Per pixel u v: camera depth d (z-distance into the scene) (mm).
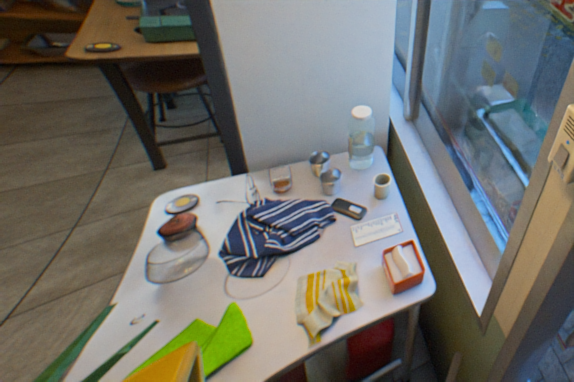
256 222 1178
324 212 1263
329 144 1530
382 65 1441
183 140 2025
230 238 1136
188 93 2270
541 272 797
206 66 1135
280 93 1300
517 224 855
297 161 1498
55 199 1927
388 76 1484
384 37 1377
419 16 1411
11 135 2157
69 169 2031
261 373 953
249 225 1178
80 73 2497
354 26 1297
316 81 1343
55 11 2368
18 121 2217
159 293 1050
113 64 1708
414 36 1450
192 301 1039
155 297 1044
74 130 2192
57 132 2178
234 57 1158
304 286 1093
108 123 2240
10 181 1988
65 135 2167
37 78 2437
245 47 1157
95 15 1851
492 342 1060
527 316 870
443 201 1393
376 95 1507
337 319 1050
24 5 2368
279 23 1168
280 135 1393
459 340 1289
